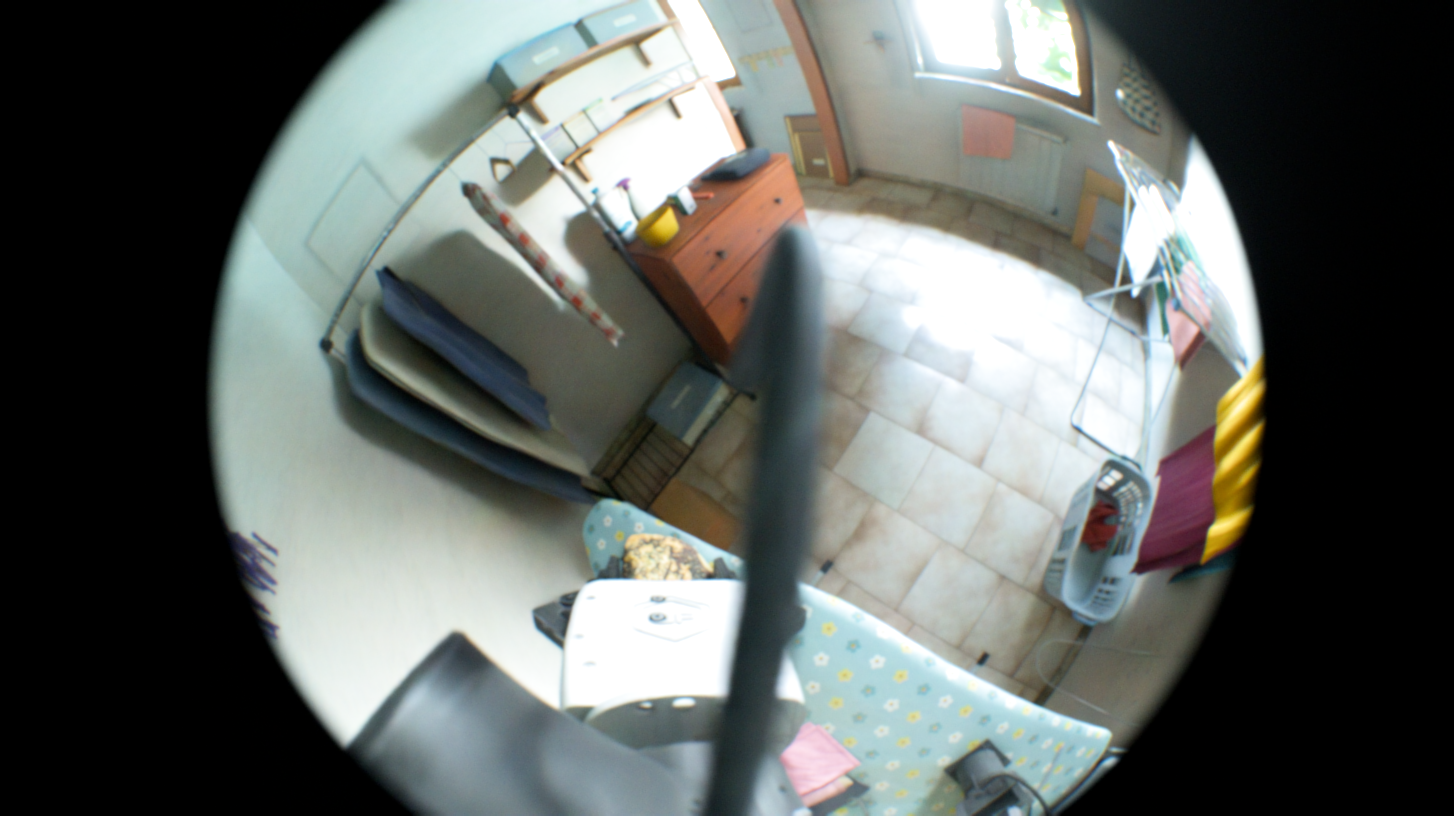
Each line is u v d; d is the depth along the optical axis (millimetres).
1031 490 950
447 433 633
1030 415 1077
